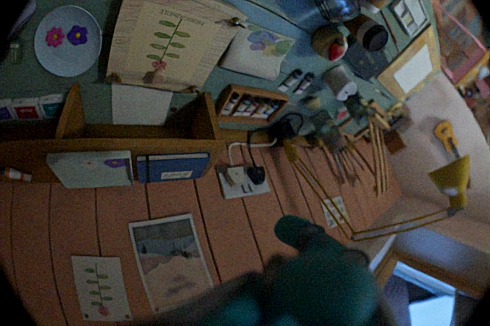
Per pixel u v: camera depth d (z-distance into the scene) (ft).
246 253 1.410
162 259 1.072
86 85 0.863
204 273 1.164
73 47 0.597
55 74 0.625
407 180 4.273
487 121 8.187
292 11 0.916
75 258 0.727
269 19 0.945
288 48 1.163
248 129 2.021
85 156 0.711
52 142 0.589
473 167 2.493
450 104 2.998
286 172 2.133
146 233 1.101
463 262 1.432
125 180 1.093
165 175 1.146
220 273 1.223
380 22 1.037
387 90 2.058
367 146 4.210
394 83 1.880
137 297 0.846
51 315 0.392
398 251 2.603
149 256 1.036
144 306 0.835
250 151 1.887
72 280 0.649
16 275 0.342
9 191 0.551
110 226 0.993
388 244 2.246
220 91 1.405
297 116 2.072
